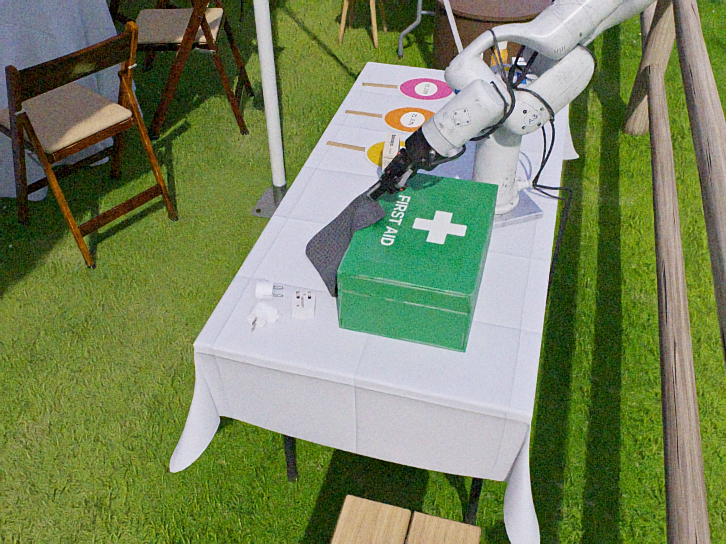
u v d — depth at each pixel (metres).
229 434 2.029
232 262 2.604
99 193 2.931
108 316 2.395
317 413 1.338
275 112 2.572
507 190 1.543
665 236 2.156
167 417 2.078
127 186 2.978
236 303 1.374
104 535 1.801
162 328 2.351
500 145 1.458
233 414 1.446
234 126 3.350
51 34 2.739
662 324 1.904
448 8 2.169
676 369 1.754
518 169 1.724
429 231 1.307
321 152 1.787
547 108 1.337
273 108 2.558
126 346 2.291
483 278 1.425
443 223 1.325
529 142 1.818
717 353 2.253
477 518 1.825
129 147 3.212
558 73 1.302
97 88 3.058
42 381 2.183
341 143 1.815
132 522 1.806
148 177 3.028
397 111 1.937
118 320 2.380
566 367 2.210
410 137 1.263
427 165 1.259
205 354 1.313
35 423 2.064
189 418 1.390
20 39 2.636
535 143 1.814
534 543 1.281
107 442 2.013
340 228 1.407
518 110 1.330
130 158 3.142
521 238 1.522
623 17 1.329
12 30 2.594
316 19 4.319
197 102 3.530
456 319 1.223
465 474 1.350
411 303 1.229
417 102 1.982
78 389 2.158
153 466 1.953
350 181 1.688
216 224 2.777
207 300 2.452
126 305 2.435
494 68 1.411
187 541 1.788
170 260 2.614
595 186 2.959
